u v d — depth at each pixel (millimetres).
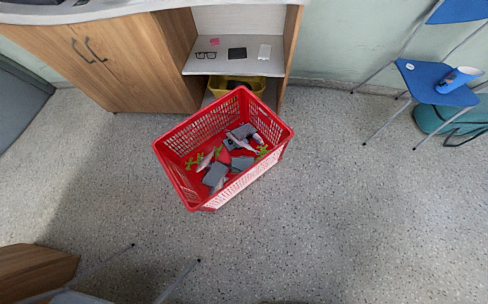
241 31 942
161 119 1274
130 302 765
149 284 806
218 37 958
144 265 851
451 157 980
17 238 939
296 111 1221
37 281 681
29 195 1070
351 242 835
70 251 888
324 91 1289
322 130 1142
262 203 968
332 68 1123
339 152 1066
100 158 1167
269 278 798
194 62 868
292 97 1279
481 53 827
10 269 630
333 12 770
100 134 1264
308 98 1267
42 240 924
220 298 768
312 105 1236
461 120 864
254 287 784
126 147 1190
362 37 862
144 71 817
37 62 1275
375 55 950
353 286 739
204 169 1065
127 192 1043
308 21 844
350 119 1166
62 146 1248
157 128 1240
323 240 856
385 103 1211
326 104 1234
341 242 842
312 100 1256
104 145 1214
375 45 887
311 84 1293
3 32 636
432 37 774
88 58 733
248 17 855
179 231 927
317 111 1211
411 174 958
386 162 1010
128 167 1119
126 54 711
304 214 924
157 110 1182
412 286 708
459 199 862
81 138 1265
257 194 992
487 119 847
